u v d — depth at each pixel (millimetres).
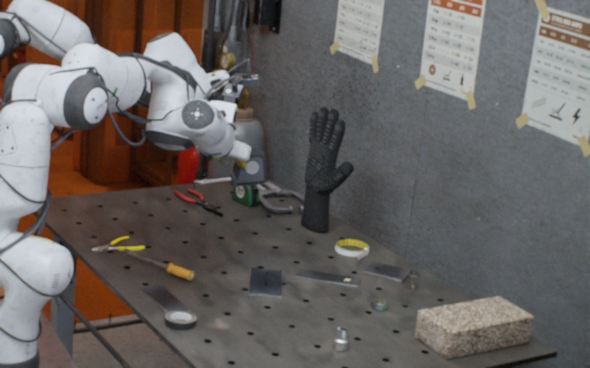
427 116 3032
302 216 3024
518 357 2383
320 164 2932
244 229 2967
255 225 3002
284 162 3687
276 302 2546
